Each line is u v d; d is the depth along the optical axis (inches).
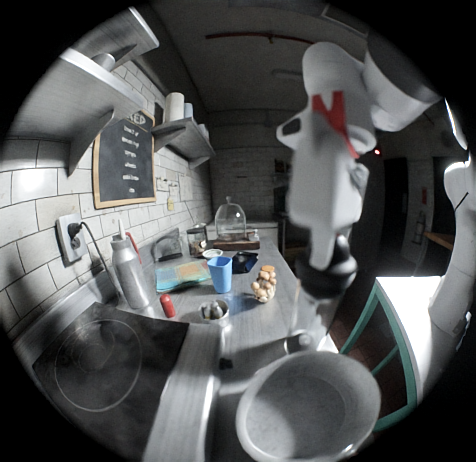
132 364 4.88
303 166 3.40
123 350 5.62
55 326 4.48
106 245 15.05
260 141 77.55
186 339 7.61
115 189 15.99
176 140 30.00
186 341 7.45
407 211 55.51
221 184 85.72
